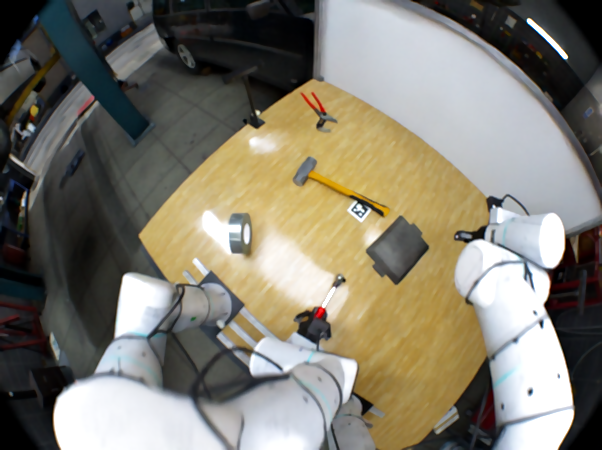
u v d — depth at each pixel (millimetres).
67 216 1698
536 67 1475
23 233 1438
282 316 708
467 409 1080
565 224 439
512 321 150
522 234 244
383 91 846
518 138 479
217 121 1932
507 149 559
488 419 764
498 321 171
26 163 2420
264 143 905
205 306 530
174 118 1993
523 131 439
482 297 216
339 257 763
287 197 829
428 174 857
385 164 869
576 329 549
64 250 1564
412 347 661
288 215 808
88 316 1362
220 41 1282
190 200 834
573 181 316
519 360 110
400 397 602
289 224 799
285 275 748
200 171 873
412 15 417
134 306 292
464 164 816
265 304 720
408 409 581
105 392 53
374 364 650
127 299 291
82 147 2047
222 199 832
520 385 88
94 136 2081
